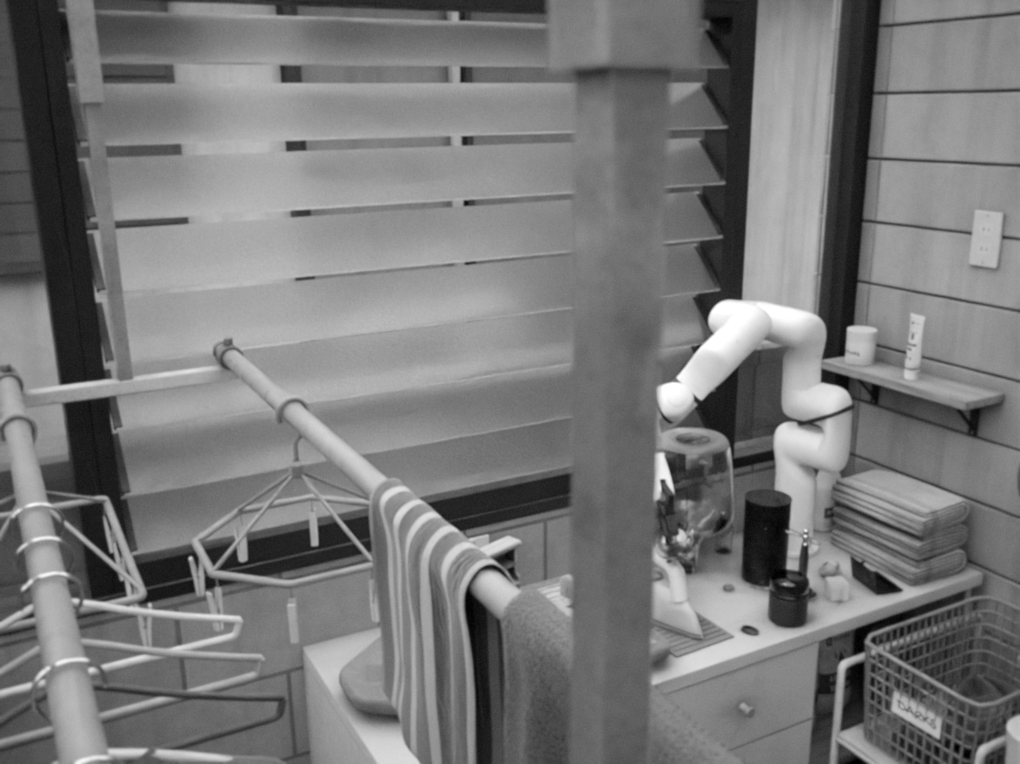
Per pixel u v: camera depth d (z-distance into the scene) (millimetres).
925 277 2326
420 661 965
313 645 1998
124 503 1830
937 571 2227
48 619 797
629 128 304
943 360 2314
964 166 2194
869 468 2560
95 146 1506
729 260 2291
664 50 296
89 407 1698
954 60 2179
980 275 2197
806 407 2245
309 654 1966
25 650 1743
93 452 1718
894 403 2459
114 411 1735
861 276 2494
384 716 1763
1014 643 2252
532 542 2213
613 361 322
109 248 1549
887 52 2331
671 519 1981
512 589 835
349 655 1960
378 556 1072
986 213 2154
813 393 2239
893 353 2440
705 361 2128
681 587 2006
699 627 1987
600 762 363
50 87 1556
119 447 1793
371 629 2057
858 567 2215
